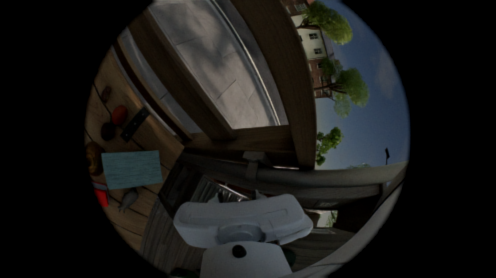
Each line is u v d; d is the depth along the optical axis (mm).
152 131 293
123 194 155
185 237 84
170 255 444
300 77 90
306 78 88
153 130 297
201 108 273
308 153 177
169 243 531
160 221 574
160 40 125
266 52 82
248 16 56
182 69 191
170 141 354
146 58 168
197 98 246
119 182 102
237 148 314
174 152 366
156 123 307
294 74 90
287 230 99
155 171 189
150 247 322
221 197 191
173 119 415
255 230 102
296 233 91
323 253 573
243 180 429
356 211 233
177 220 95
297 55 74
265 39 72
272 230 97
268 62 90
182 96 258
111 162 93
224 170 321
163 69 194
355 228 169
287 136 261
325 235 1070
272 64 90
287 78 96
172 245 544
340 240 596
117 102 165
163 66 186
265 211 133
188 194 497
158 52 151
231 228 98
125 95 190
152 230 459
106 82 104
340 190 226
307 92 99
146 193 238
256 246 59
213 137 381
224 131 322
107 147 135
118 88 158
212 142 399
